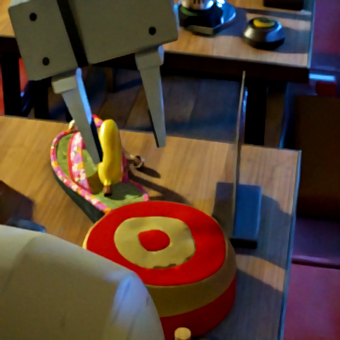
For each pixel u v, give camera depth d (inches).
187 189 47.63
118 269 15.35
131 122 110.80
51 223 45.08
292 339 54.70
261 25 61.30
